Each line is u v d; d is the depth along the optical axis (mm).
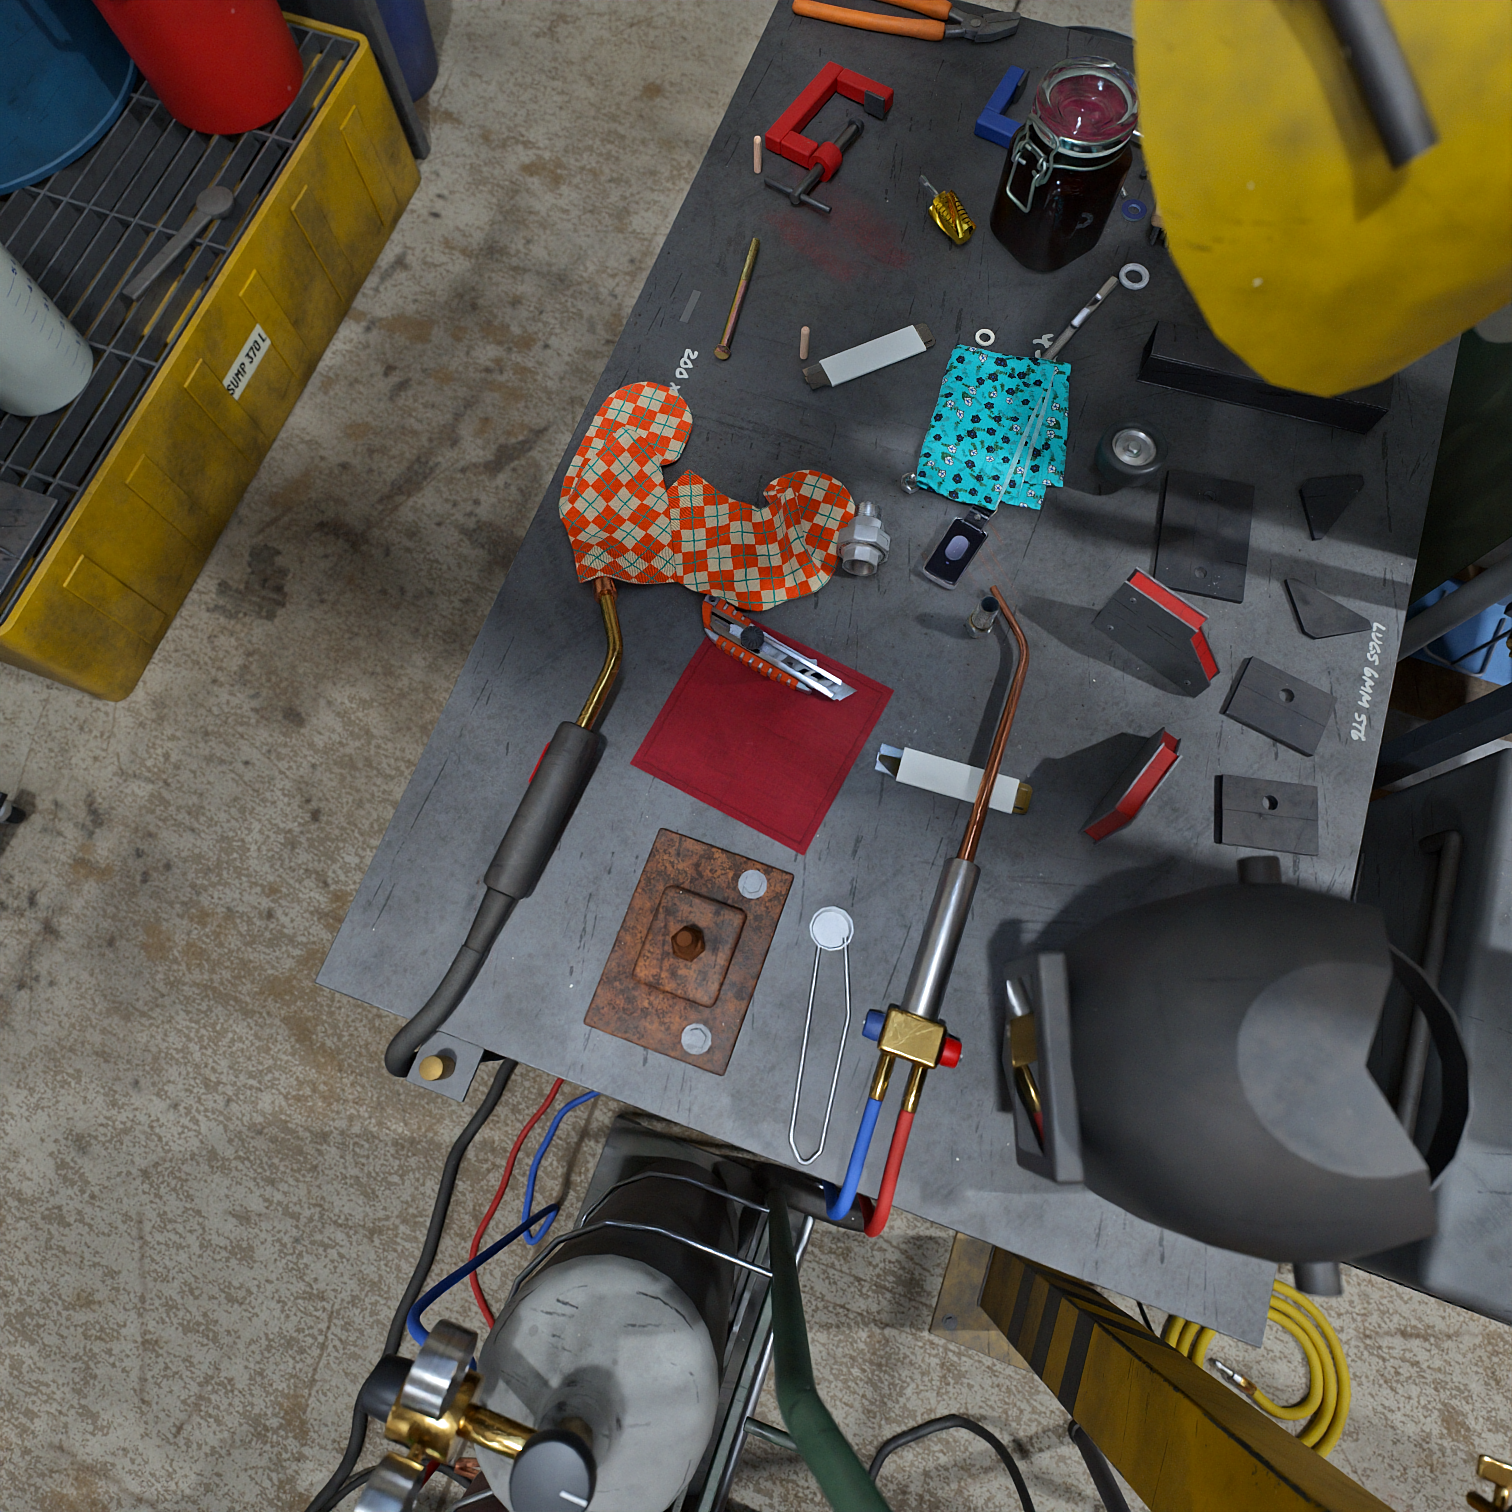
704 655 876
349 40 1817
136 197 1742
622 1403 717
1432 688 1445
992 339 963
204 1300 1514
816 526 907
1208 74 391
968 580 897
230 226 1730
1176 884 820
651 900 806
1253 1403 1470
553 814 800
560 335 1992
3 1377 1486
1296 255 418
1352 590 893
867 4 1088
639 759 849
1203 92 394
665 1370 745
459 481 1902
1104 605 890
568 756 804
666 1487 733
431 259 2045
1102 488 922
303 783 1738
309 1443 1461
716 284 987
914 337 962
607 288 2023
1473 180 376
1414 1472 1445
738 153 1032
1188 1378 929
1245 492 914
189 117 1726
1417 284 420
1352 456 930
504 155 2119
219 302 1676
